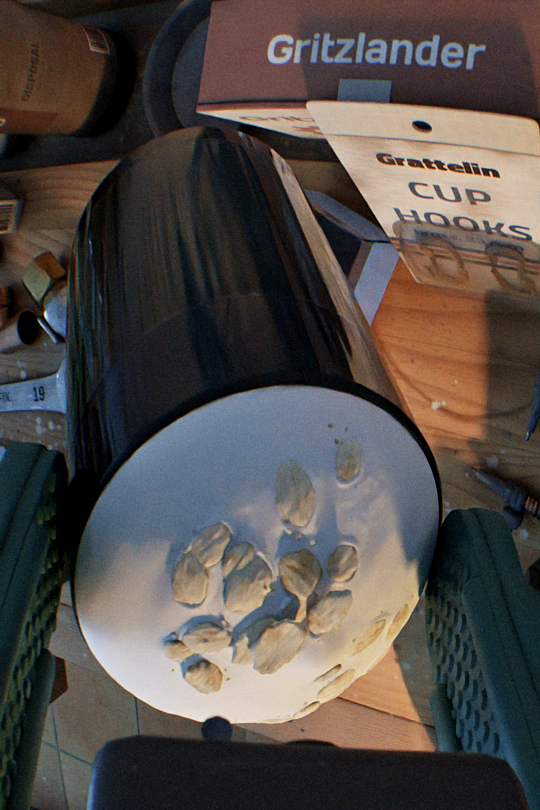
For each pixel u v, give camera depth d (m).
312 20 0.236
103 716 1.725
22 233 0.435
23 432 0.490
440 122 0.242
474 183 0.282
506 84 0.235
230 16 0.239
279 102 0.249
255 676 0.127
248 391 0.110
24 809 0.092
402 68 0.239
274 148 0.433
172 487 0.107
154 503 0.107
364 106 0.239
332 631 0.126
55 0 0.372
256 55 0.244
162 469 0.106
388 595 0.135
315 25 0.237
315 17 0.236
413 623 0.478
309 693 0.139
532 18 0.225
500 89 0.236
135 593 0.112
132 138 0.443
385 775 0.050
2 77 0.312
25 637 0.096
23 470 0.102
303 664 0.126
